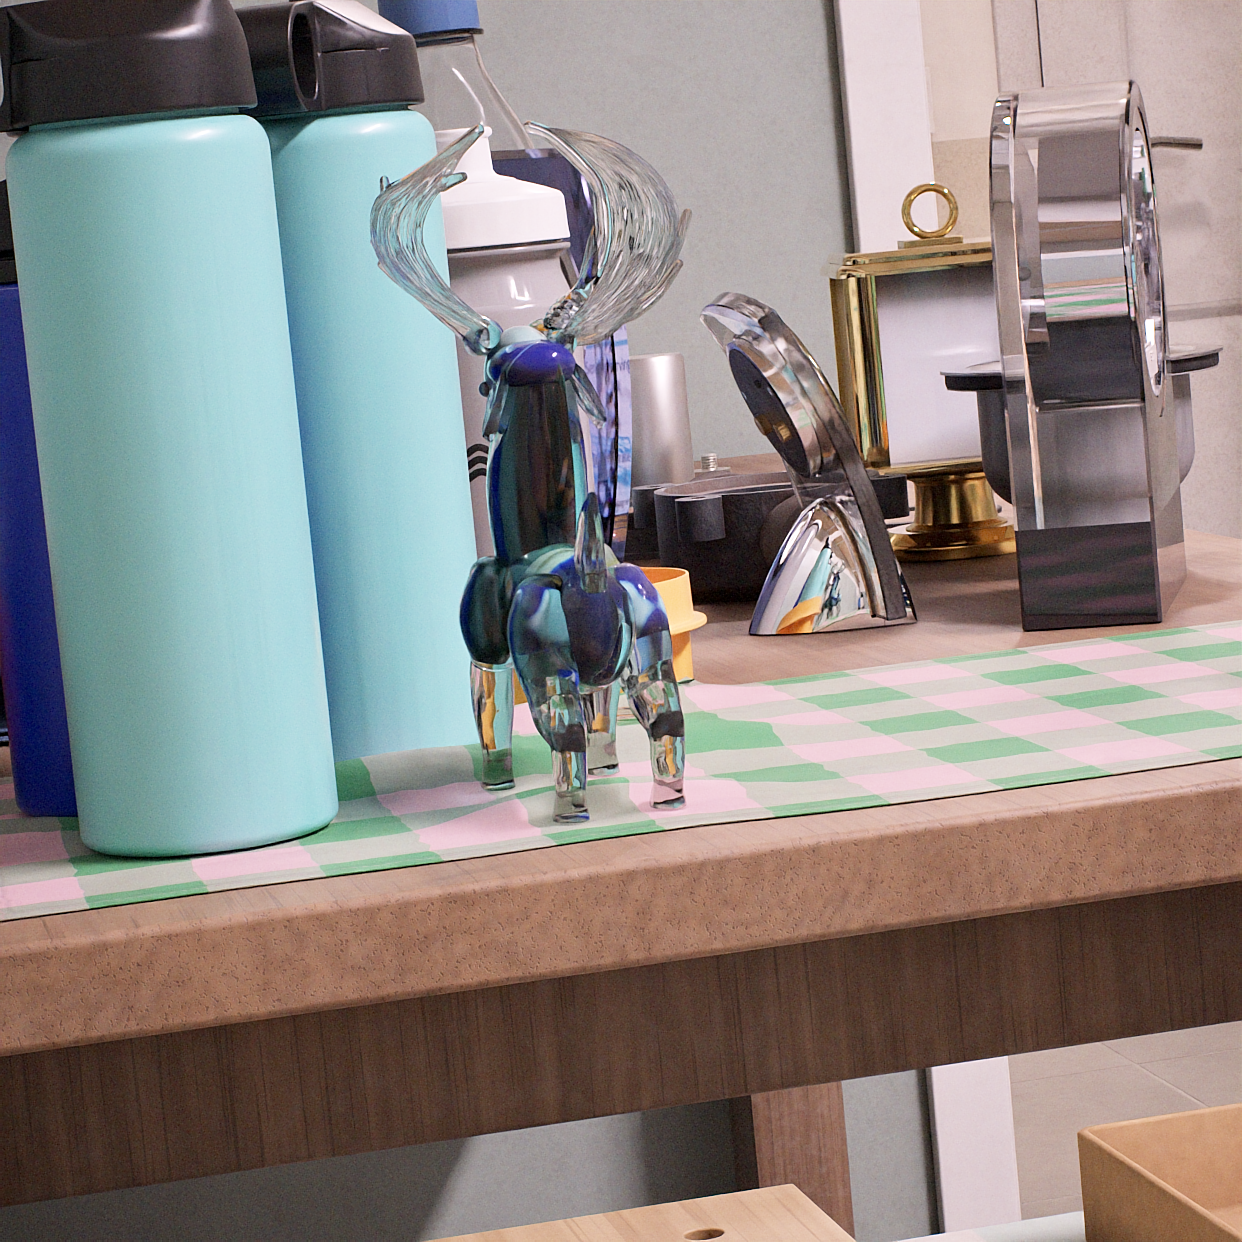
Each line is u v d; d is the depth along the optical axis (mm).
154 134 977
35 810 1083
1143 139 1360
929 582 1490
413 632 1120
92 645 998
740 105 2268
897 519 1764
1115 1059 4142
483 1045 969
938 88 4454
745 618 1427
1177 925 1010
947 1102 2344
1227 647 1216
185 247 981
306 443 1110
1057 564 1302
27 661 1075
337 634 1116
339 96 1101
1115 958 1007
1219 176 4549
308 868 966
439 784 1074
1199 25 4529
